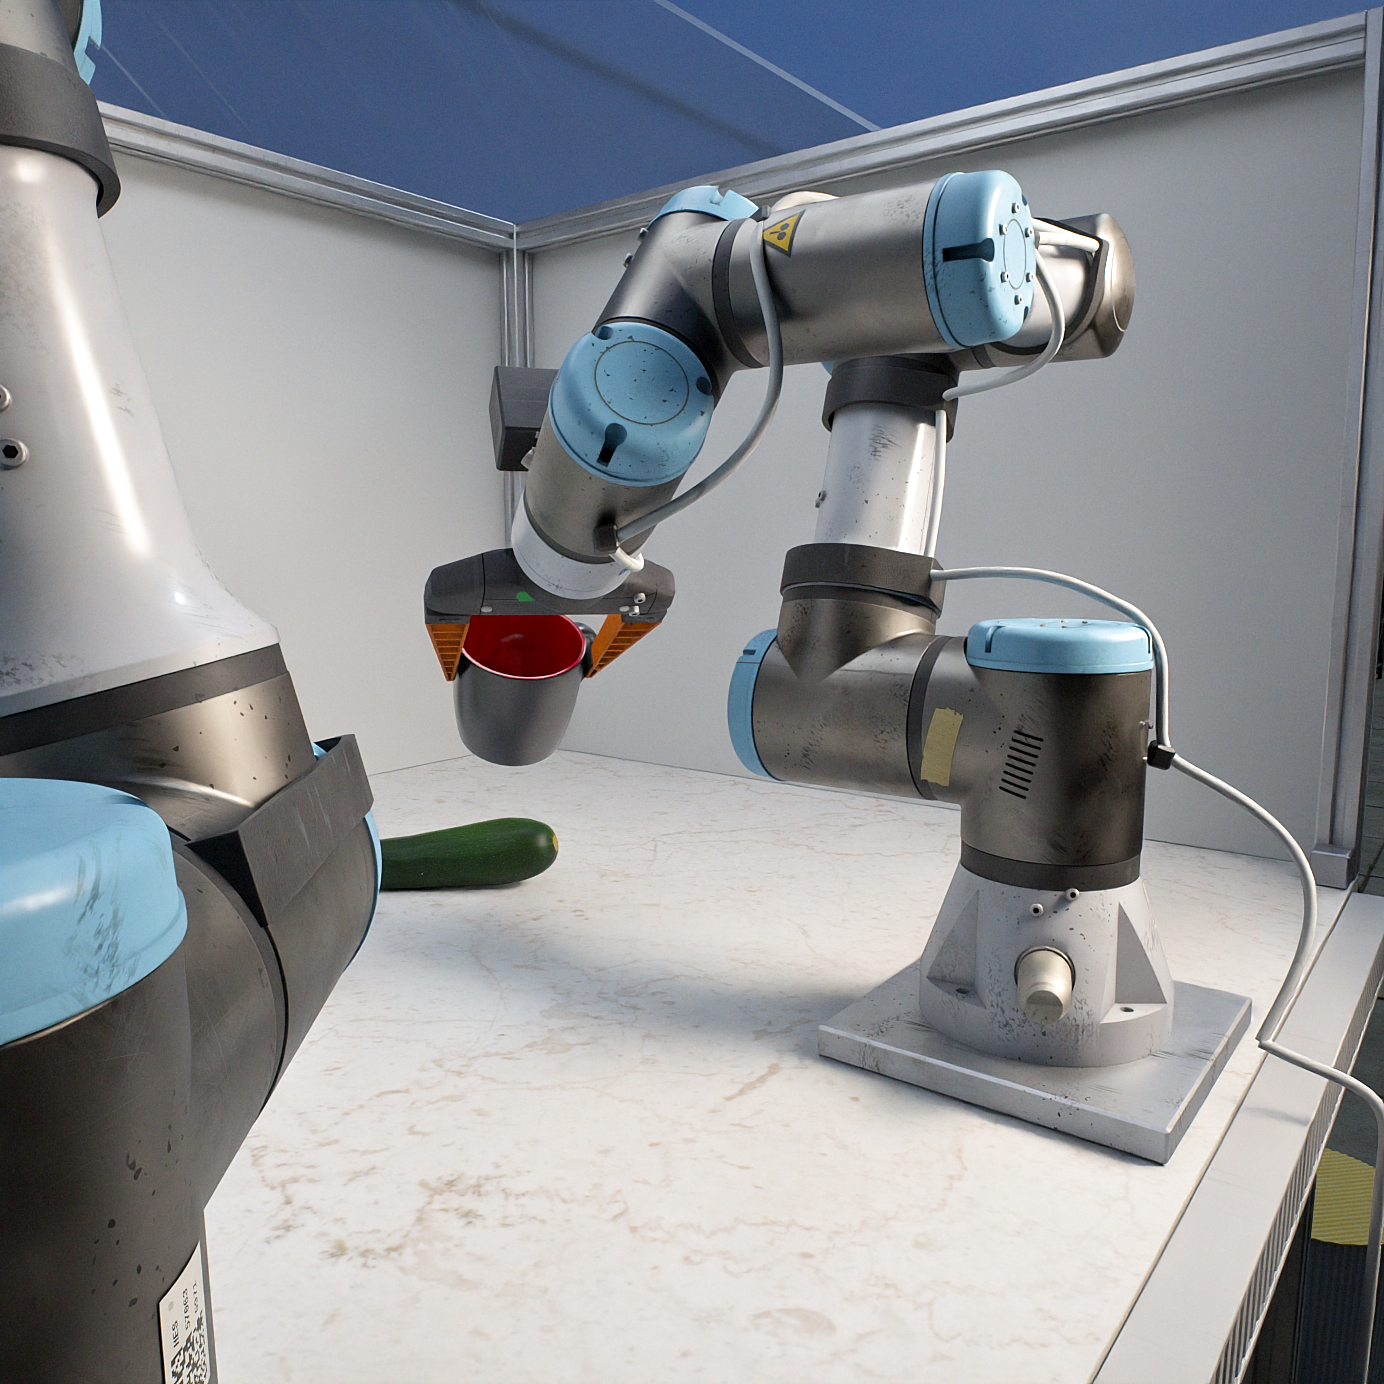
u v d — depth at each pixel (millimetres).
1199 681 931
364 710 1244
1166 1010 533
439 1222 426
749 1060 561
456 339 1306
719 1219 428
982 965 538
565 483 444
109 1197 149
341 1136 489
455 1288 388
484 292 1334
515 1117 505
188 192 1037
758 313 443
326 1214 431
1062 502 986
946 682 550
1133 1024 517
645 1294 385
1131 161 919
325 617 1194
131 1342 153
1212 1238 417
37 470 237
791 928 754
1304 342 856
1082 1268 396
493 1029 598
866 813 1073
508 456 559
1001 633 528
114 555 246
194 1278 170
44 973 139
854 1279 392
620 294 465
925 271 398
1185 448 918
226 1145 191
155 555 254
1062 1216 428
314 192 1109
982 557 1038
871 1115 506
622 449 410
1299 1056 504
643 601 593
